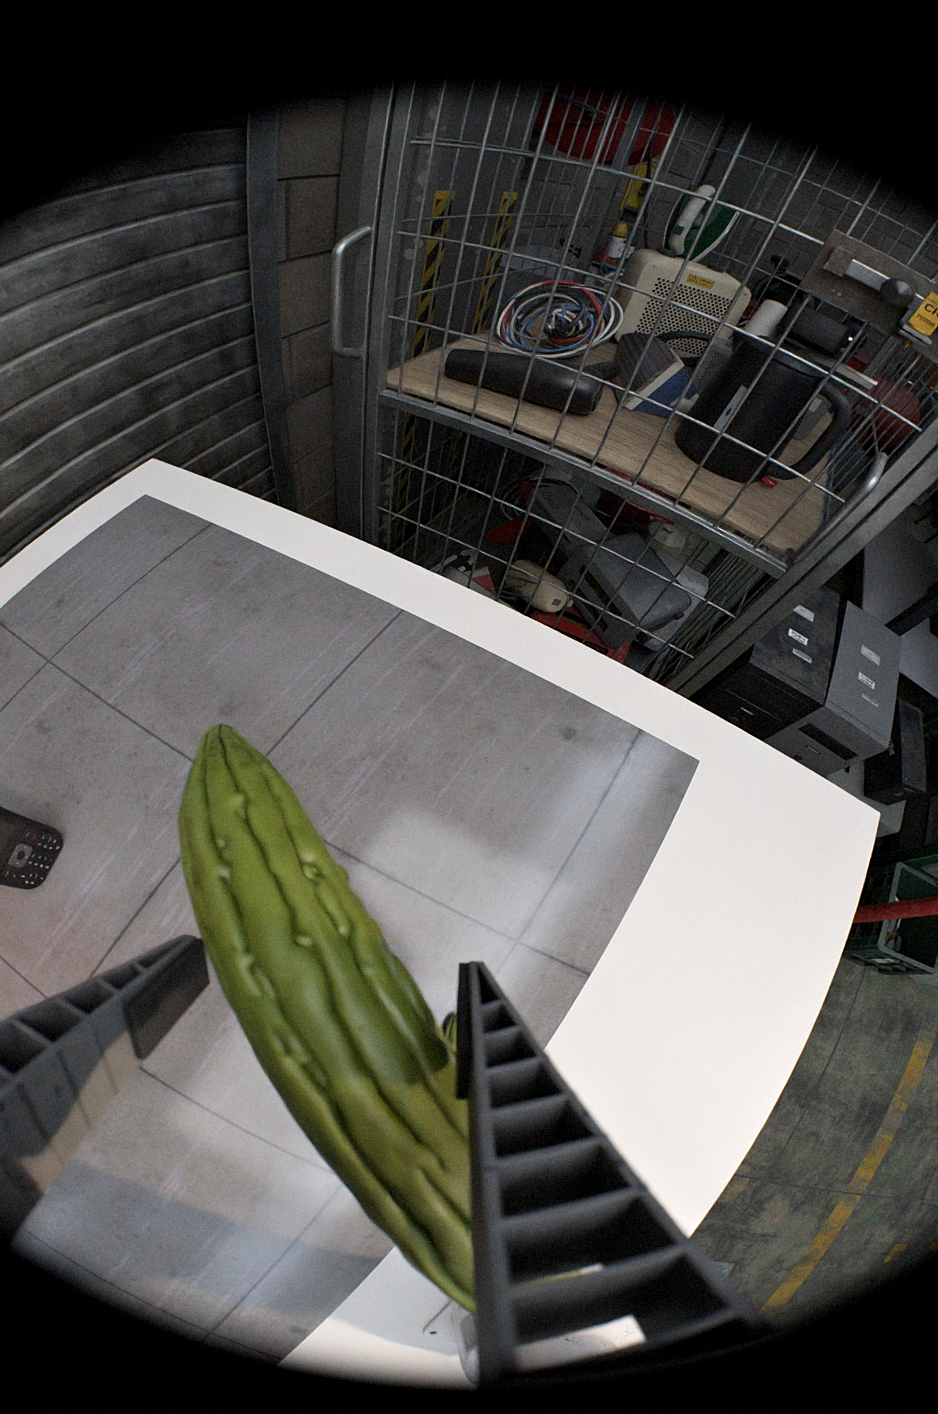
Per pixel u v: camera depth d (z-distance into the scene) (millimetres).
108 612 425
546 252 1163
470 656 462
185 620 434
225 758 127
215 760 123
